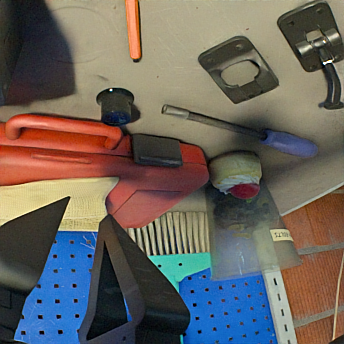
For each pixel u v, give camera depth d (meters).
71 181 0.314
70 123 0.281
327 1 0.200
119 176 0.329
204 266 0.619
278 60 0.265
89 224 0.421
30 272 0.078
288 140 0.379
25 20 0.189
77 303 0.580
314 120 0.374
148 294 0.101
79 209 0.356
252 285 0.742
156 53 0.243
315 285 0.859
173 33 0.225
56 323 0.540
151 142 0.348
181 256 0.613
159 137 0.357
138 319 0.093
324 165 0.526
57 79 0.254
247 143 0.412
